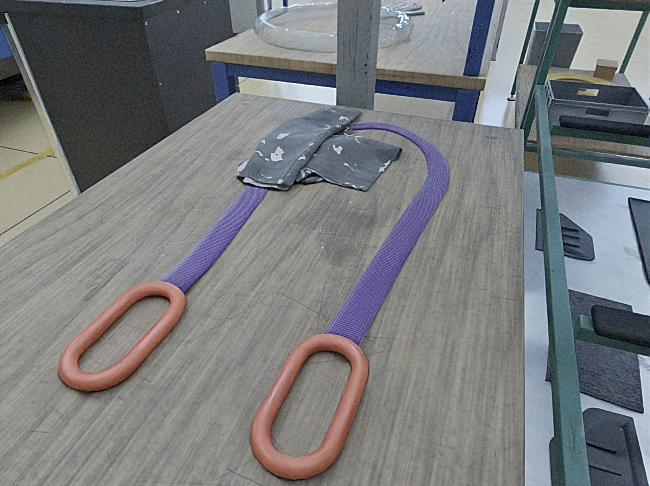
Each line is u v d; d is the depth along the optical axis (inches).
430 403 11.78
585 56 159.58
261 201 19.78
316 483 10.15
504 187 20.75
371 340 13.48
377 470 10.39
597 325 25.98
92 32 54.32
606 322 25.99
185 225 18.31
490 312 14.40
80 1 53.28
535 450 36.58
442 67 34.67
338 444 10.43
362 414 11.53
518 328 13.86
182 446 10.85
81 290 15.23
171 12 56.54
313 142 22.39
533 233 60.68
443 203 19.65
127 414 11.53
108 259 16.56
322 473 10.33
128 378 12.40
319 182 21.13
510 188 20.68
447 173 21.70
